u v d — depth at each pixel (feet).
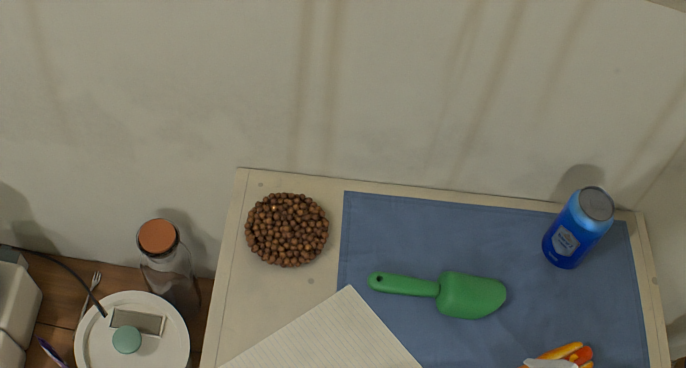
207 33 2.069
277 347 2.210
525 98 2.215
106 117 2.476
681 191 2.599
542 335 2.319
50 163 2.787
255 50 2.126
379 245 2.512
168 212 3.070
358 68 2.168
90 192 2.975
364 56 2.117
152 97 2.359
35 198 3.075
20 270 3.086
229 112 2.410
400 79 2.196
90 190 2.959
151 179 2.836
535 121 2.313
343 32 2.032
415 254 2.501
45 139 2.628
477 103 2.263
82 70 2.243
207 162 2.694
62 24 2.040
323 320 2.291
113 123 2.507
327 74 2.204
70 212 3.162
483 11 1.901
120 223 3.209
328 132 2.471
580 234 2.266
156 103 2.388
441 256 2.506
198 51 2.142
